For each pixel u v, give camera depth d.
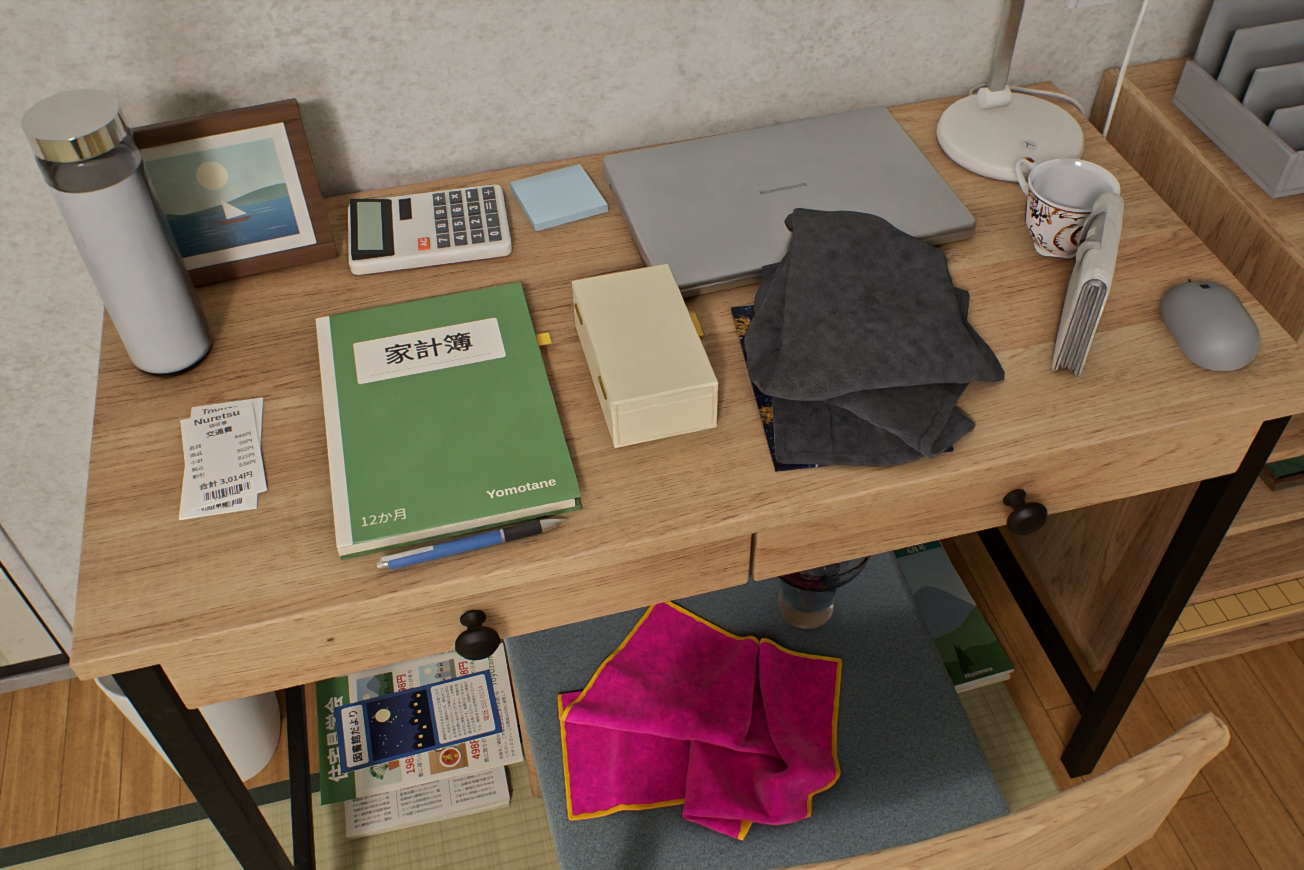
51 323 1.199
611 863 0.992
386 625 0.877
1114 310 1.028
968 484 0.918
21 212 1.104
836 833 1.006
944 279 0.989
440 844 1.447
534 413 0.932
